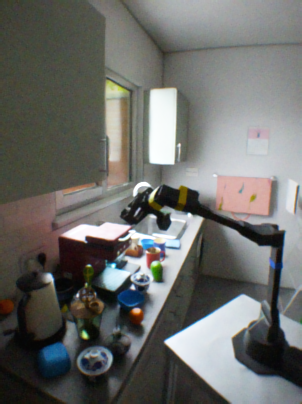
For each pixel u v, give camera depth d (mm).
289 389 542
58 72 703
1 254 892
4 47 517
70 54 745
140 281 1010
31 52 596
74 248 1005
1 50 510
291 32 1939
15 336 713
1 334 738
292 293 2408
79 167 845
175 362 726
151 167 2535
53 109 700
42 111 659
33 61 606
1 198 555
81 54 798
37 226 1072
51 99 688
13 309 878
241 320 864
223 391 570
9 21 516
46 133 682
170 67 2659
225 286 2604
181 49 2543
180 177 2799
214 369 648
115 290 1000
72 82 770
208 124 2596
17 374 588
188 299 1979
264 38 2130
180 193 655
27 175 628
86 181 892
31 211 1033
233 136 2518
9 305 844
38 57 621
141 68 2104
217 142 2588
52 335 724
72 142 798
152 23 1982
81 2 761
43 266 1084
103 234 987
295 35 1984
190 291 2054
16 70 559
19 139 593
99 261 1113
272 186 2440
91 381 596
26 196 629
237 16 1784
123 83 1913
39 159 664
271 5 1566
